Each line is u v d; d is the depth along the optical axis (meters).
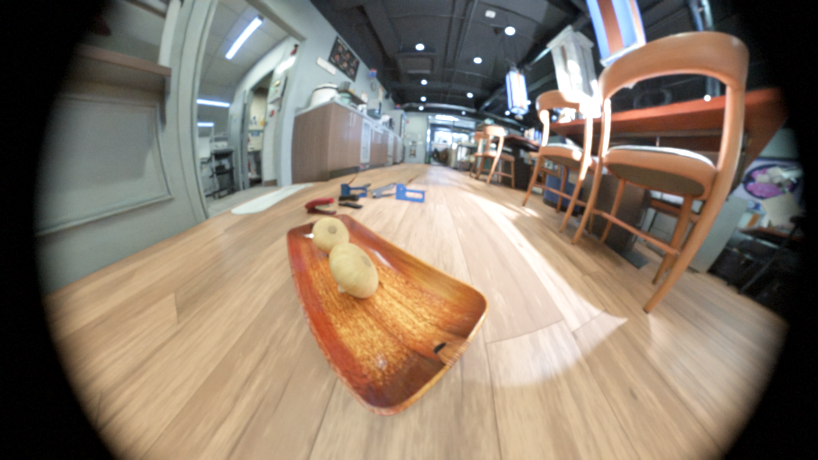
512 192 1.466
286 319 0.128
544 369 0.071
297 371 0.065
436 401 0.070
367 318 0.173
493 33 0.897
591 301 0.136
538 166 0.772
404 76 3.168
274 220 0.433
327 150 1.199
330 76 1.252
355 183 1.206
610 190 0.352
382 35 1.191
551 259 0.320
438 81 3.641
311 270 0.228
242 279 0.140
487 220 0.587
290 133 1.086
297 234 0.312
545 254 0.348
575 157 0.398
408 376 0.090
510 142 1.786
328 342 0.102
